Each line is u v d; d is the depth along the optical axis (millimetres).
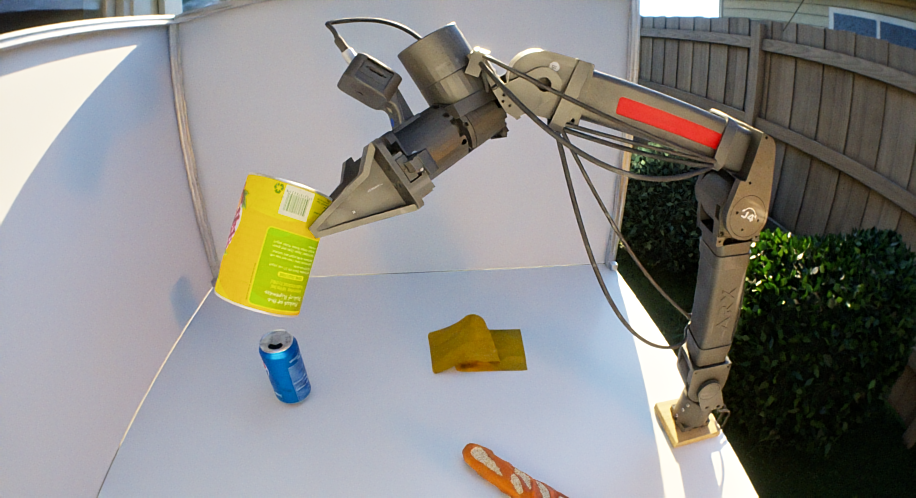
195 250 883
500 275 1005
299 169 880
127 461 484
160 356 698
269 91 792
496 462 528
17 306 329
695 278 2482
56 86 382
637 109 352
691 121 349
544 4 745
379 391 683
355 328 833
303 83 792
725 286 431
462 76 354
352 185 310
